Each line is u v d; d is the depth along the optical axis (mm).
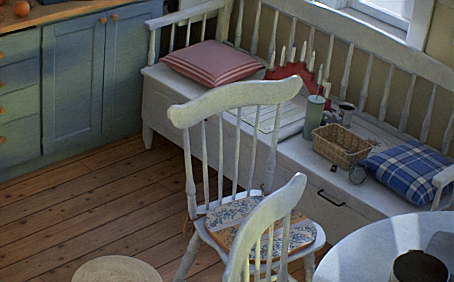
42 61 3637
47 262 3353
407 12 3819
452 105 3579
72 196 3793
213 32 4605
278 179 3546
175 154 4223
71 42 3717
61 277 3282
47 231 3538
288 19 4159
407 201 3218
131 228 3631
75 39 3727
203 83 3867
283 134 3517
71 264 3363
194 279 3373
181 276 3139
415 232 2542
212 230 2917
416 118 3751
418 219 2608
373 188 3277
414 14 3560
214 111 2902
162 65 4066
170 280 3350
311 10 3833
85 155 4118
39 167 3963
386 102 3676
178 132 3968
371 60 3669
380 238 2496
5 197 3720
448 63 3529
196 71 3875
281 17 4190
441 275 1958
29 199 3730
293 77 3045
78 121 3975
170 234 3625
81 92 3904
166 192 3911
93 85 3932
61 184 3868
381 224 2563
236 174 3089
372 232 2520
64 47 3700
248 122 3639
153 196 3870
